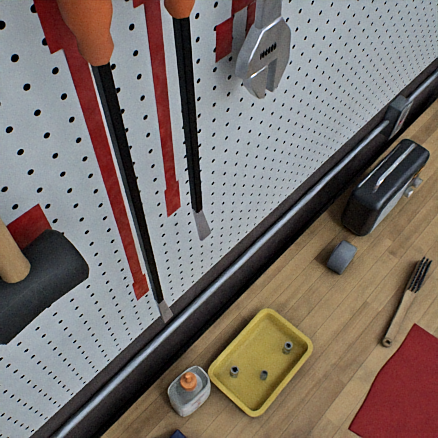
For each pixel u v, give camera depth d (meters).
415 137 1.426
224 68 0.522
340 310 1.115
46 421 0.794
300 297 1.132
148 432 0.963
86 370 0.746
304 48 0.640
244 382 1.017
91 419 0.967
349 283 1.154
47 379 0.660
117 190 0.508
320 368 1.039
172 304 0.915
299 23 0.588
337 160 1.198
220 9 0.455
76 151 0.423
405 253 1.203
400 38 0.928
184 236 0.718
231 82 0.551
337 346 1.067
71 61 0.358
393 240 1.224
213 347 1.062
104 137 0.440
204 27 0.453
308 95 0.751
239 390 1.008
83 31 0.300
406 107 1.246
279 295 1.134
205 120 0.559
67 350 0.652
